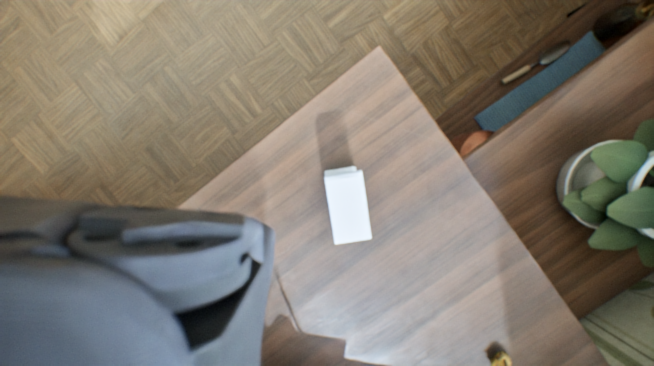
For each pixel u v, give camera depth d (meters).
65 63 0.968
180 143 0.992
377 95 0.225
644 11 0.674
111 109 0.983
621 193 0.283
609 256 0.381
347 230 0.188
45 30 0.956
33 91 0.982
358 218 0.187
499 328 0.247
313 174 0.234
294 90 0.963
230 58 0.955
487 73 0.943
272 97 0.967
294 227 0.240
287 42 0.945
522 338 0.247
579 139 0.364
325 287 0.246
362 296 0.246
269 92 0.965
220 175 0.236
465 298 0.244
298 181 0.235
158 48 0.956
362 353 0.252
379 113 0.227
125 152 1.000
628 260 0.381
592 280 0.386
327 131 0.230
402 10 0.925
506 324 0.246
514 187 0.373
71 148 1.003
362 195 0.185
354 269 0.243
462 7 0.920
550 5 0.914
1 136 1.003
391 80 0.224
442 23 0.927
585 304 0.390
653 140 0.282
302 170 0.234
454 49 0.936
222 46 0.950
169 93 0.973
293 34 0.941
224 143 0.989
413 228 0.238
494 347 0.249
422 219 0.237
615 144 0.281
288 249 0.242
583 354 0.248
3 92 0.984
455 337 0.249
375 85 0.225
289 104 0.969
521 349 0.249
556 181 0.371
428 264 0.241
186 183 1.009
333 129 0.229
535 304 0.243
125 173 1.009
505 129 0.365
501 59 0.937
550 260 0.384
